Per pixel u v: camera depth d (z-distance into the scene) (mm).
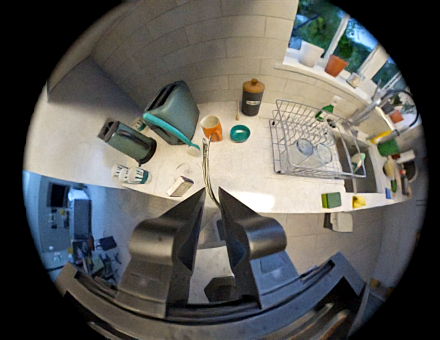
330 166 285
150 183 369
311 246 863
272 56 185
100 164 270
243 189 314
